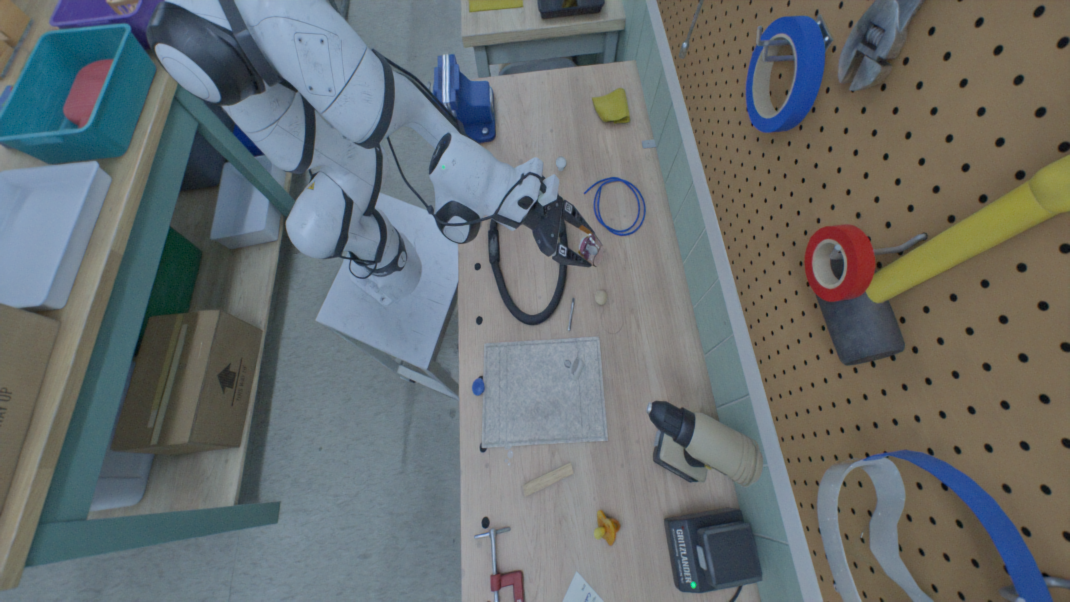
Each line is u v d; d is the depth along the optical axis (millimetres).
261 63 467
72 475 901
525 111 1107
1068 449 260
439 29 2519
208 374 1340
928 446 355
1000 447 298
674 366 855
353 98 510
